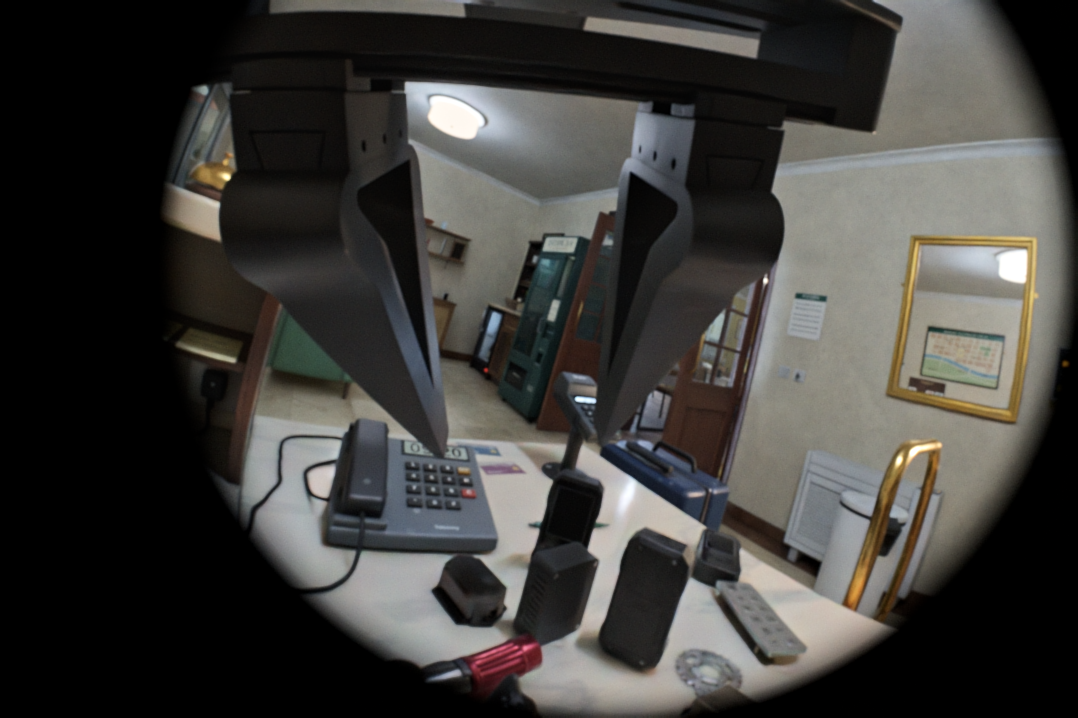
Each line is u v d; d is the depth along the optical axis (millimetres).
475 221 5895
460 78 63
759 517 2554
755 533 2465
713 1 84
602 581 468
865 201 2694
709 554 546
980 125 2028
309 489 443
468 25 58
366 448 464
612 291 113
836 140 2680
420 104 3980
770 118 75
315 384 2835
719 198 74
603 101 3056
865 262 2578
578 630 369
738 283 83
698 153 73
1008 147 2055
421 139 5065
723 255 73
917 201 2429
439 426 98
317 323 70
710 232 71
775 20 89
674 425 2504
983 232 2091
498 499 609
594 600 426
